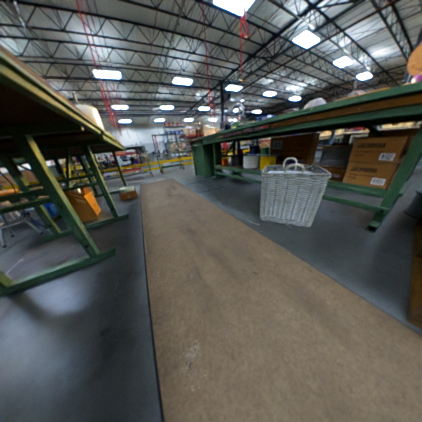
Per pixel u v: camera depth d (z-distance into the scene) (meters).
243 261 0.752
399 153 0.714
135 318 0.530
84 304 0.596
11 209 0.577
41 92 0.306
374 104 0.654
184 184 2.658
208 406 0.313
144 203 1.834
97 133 0.813
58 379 0.371
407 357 0.337
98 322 0.522
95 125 0.703
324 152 1.222
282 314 0.491
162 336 0.464
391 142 0.730
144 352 0.428
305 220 0.968
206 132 2.899
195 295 0.598
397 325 0.406
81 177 1.137
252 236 0.950
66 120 0.552
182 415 0.303
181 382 0.357
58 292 0.662
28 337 0.477
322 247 0.785
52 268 0.765
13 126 0.492
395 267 0.601
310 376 0.340
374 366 0.335
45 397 0.335
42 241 1.160
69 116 0.459
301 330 0.438
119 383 0.363
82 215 1.457
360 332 0.408
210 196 1.841
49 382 0.364
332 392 0.308
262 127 1.304
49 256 0.949
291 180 0.893
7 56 0.202
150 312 0.545
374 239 0.789
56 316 0.550
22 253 1.010
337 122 0.824
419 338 0.366
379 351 0.360
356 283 0.562
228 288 0.614
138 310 0.559
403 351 0.349
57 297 0.636
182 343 0.441
